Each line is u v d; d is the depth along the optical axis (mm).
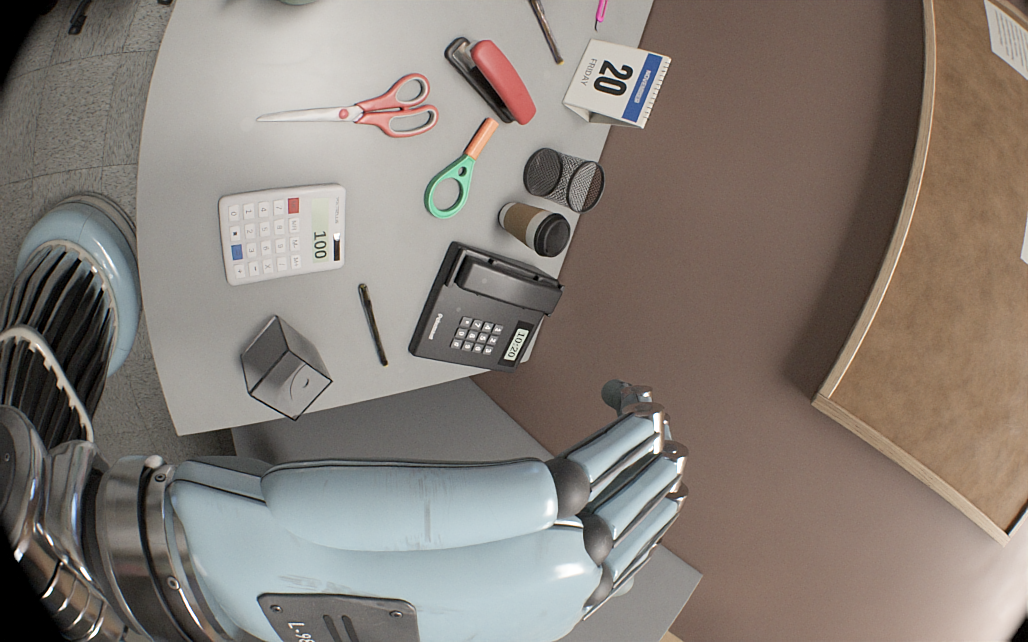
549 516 78
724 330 540
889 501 331
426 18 319
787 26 383
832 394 411
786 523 457
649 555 138
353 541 64
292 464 71
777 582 450
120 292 438
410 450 675
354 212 392
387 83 337
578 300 728
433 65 361
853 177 374
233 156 257
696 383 576
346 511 65
